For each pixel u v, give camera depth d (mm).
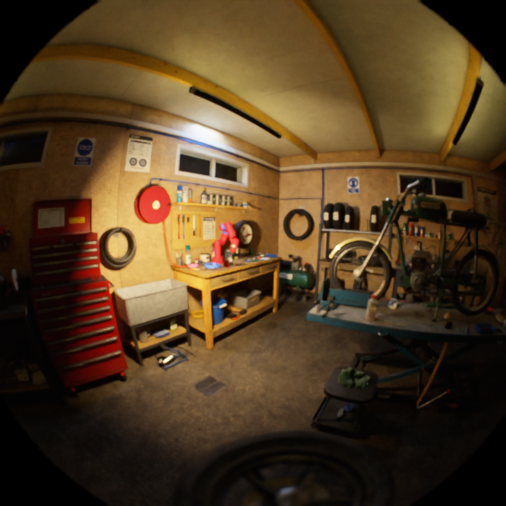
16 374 440
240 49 1078
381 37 653
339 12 537
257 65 1306
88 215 1515
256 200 3662
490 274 1898
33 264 855
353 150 3272
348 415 1091
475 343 814
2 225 686
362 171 3243
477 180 1926
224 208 3058
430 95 1088
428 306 1436
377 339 2281
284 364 1959
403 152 2745
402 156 2771
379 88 1344
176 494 154
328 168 3547
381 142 2662
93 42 476
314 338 2473
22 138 709
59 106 918
